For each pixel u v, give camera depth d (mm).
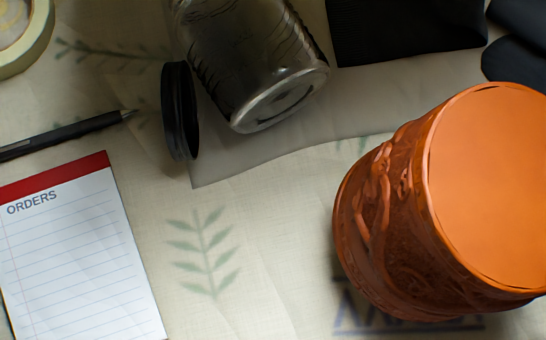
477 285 604
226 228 766
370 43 805
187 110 788
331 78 799
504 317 746
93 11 817
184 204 771
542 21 800
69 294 743
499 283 600
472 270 596
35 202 763
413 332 743
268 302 750
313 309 748
